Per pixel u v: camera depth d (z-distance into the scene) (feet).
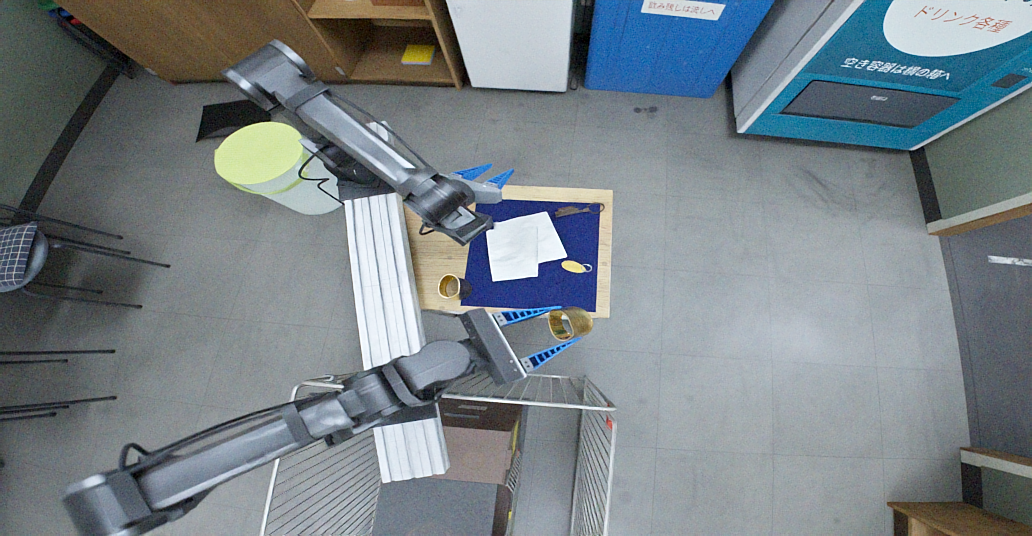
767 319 4.640
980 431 4.240
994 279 4.833
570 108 5.561
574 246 2.616
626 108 5.574
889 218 5.084
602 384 4.391
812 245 4.944
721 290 4.745
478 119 5.485
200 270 4.749
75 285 4.664
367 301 2.353
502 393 4.348
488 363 1.390
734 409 4.318
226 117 5.336
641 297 4.707
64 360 4.316
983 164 4.308
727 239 4.954
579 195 2.737
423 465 2.075
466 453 2.799
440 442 2.146
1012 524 3.315
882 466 4.128
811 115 4.619
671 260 4.857
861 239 4.981
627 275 4.791
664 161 5.301
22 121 4.585
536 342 4.528
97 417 4.165
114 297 4.623
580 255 2.597
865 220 5.068
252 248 4.848
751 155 5.353
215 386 4.315
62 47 4.826
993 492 3.699
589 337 4.553
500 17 4.173
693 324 4.613
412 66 5.474
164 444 4.100
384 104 5.561
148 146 5.335
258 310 4.601
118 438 4.101
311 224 4.957
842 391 4.385
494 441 2.827
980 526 3.310
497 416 3.367
